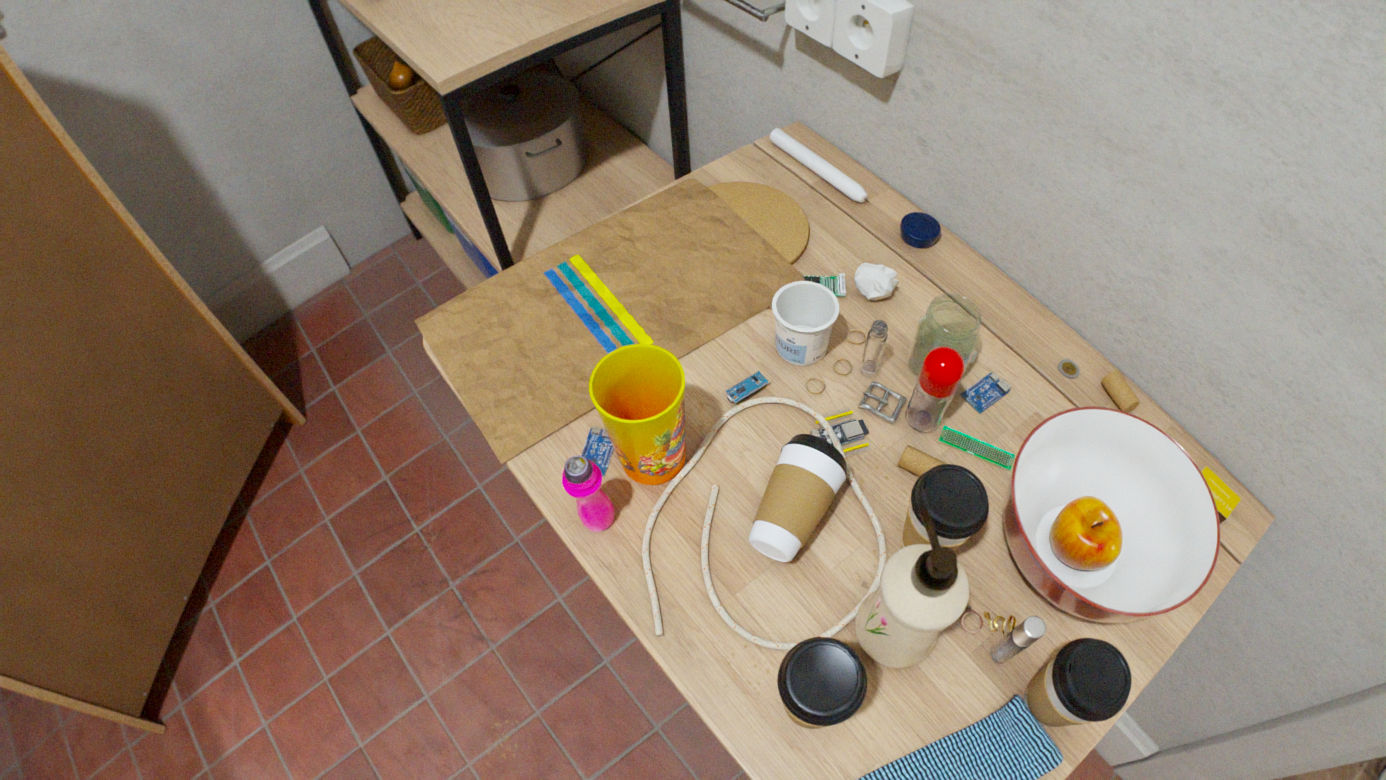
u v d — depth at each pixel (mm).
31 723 1241
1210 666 912
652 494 684
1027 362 764
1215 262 586
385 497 1507
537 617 1400
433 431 1582
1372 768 1261
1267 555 726
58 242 854
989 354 763
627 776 1273
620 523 671
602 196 1243
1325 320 525
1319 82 413
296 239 1626
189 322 1177
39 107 740
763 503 633
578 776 1270
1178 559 606
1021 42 603
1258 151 489
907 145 815
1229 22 440
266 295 1660
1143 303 684
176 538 1251
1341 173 441
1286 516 675
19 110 715
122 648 1139
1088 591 632
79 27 928
